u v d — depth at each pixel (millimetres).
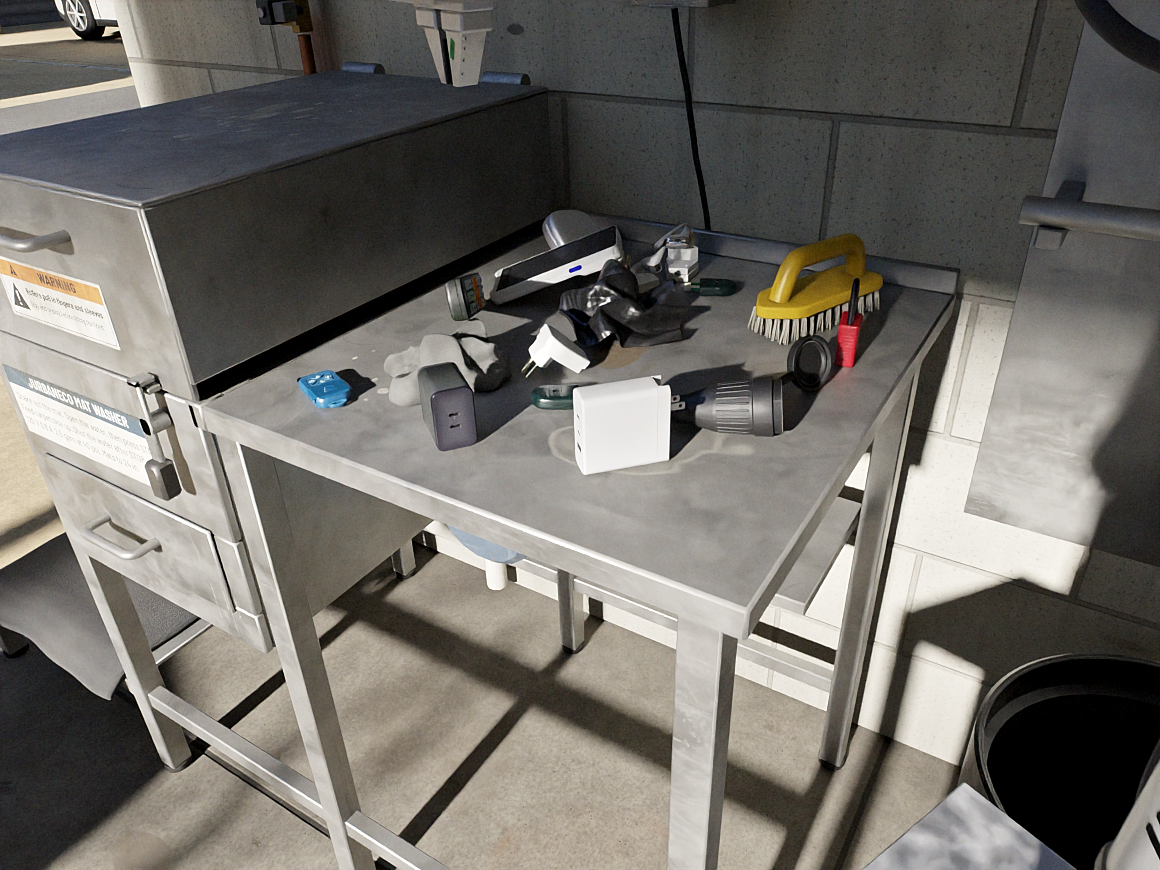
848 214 1118
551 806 1395
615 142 1252
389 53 1399
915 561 1297
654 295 993
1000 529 1201
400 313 1022
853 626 1279
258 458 880
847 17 1014
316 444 769
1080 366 1046
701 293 1036
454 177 1068
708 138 1173
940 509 1236
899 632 1372
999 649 1288
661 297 982
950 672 1354
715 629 593
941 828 626
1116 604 1160
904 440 1122
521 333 963
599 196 1307
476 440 758
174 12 1627
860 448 759
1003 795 1139
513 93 1146
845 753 1467
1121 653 1187
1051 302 1031
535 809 1391
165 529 994
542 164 1220
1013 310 1058
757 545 628
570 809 1389
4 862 1338
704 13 1101
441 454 748
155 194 755
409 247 1031
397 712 1570
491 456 743
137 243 765
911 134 1034
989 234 1038
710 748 672
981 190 1021
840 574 1383
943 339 1124
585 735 1514
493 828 1364
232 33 1570
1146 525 1088
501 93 1148
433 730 1533
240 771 1470
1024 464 1137
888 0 984
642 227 1208
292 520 995
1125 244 963
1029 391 1091
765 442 750
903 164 1054
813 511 665
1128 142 919
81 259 831
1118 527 1108
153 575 1092
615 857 1316
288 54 1519
